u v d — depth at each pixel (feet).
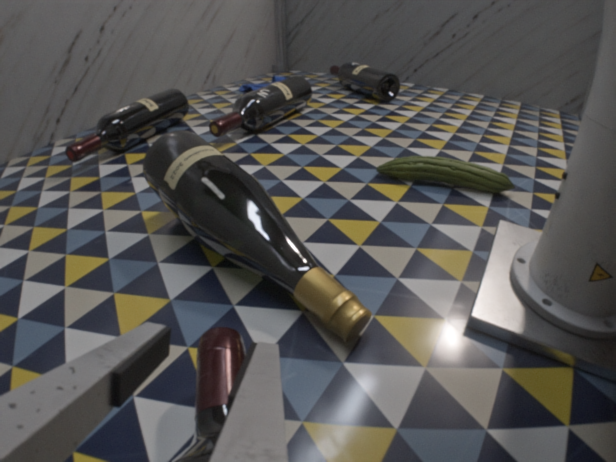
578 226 0.758
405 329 0.913
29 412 0.168
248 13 3.502
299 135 2.169
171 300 1.013
